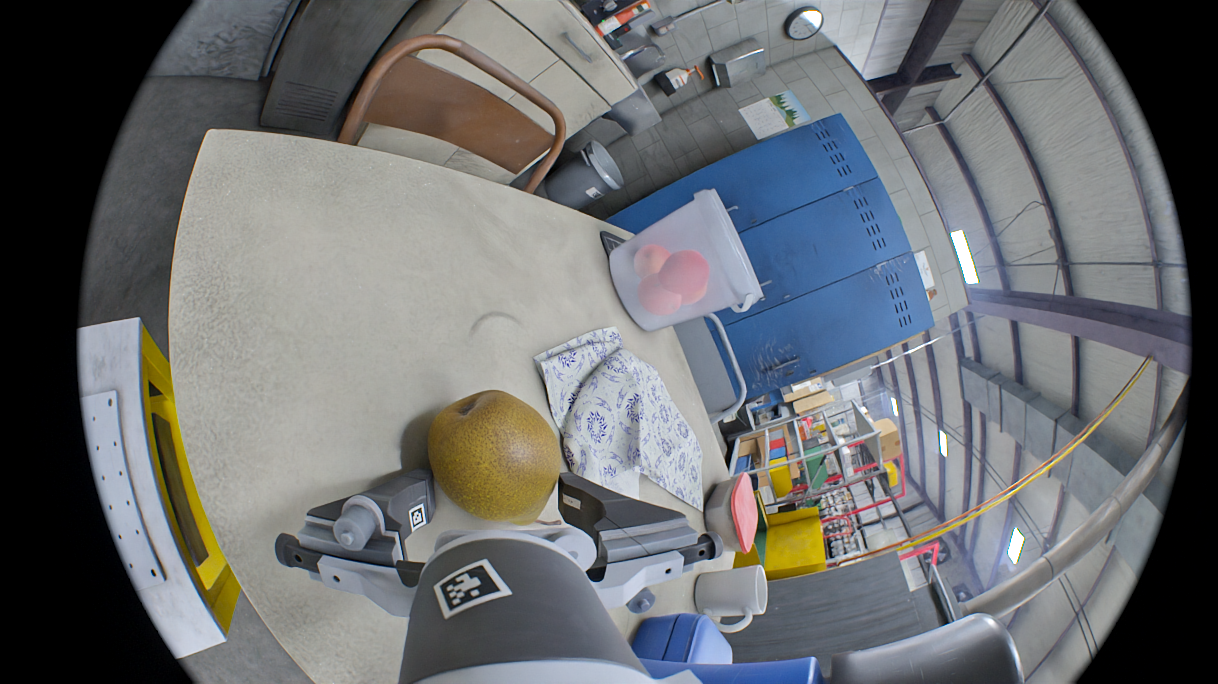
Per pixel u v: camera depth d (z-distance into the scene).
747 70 1.454
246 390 0.073
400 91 0.257
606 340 0.413
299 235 0.114
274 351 0.093
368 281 0.160
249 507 0.055
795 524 2.316
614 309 0.477
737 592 0.334
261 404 0.079
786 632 0.901
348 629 0.067
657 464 0.374
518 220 0.336
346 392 0.129
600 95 0.967
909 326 1.204
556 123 0.478
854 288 1.302
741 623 0.293
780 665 0.066
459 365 0.212
